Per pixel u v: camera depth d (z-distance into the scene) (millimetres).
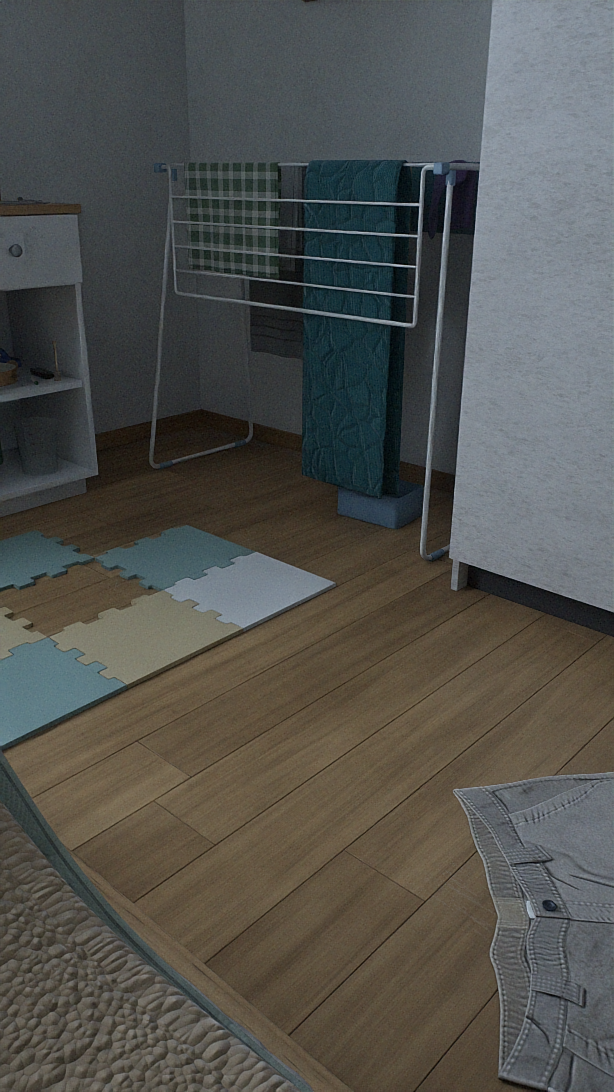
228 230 2346
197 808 1303
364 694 1591
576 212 1532
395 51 2313
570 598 1837
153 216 2893
